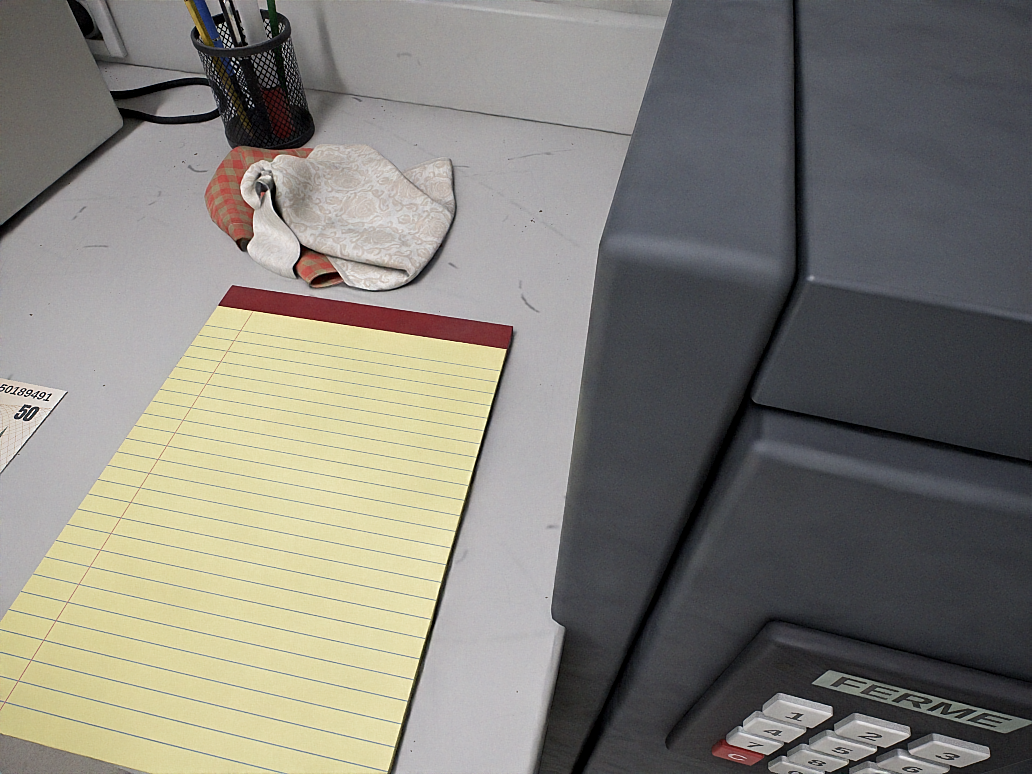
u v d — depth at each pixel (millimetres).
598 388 182
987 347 138
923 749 258
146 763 280
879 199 155
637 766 476
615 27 554
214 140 614
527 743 295
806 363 155
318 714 294
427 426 396
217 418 399
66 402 415
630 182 160
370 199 523
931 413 156
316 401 408
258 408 404
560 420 410
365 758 283
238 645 313
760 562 207
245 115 588
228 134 612
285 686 301
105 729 289
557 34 571
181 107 654
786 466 168
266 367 425
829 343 149
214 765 280
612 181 576
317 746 286
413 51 617
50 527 360
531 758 292
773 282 141
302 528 353
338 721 292
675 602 249
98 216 539
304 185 511
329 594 330
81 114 567
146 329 457
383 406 406
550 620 330
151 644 313
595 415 192
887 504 168
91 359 439
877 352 147
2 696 296
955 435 160
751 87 190
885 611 210
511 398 421
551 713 471
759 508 185
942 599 196
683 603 245
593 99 607
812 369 156
